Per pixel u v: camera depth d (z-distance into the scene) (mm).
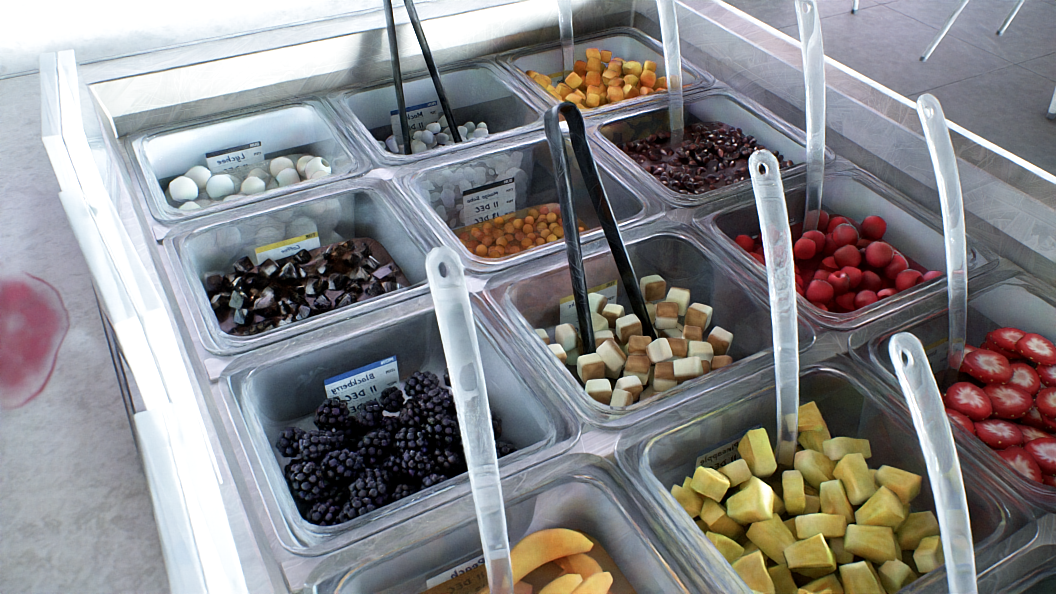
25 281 577
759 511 468
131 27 836
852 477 492
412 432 544
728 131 820
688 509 490
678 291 639
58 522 431
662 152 784
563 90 857
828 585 459
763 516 471
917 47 3019
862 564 453
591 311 629
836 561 475
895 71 2867
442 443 548
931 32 3122
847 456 498
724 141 801
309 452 522
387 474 530
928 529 485
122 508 438
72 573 410
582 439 493
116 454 465
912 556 486
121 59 842
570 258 604
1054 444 521
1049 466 508
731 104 833
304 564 428
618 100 850
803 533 474
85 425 481
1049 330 606
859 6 3305
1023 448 521
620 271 628
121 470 457
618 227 609
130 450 467
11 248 605
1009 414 548
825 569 469
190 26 862
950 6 3319
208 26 870
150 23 842
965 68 2892
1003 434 531
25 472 455
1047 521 454
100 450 467
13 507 438
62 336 536
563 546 467
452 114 835
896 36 3090
